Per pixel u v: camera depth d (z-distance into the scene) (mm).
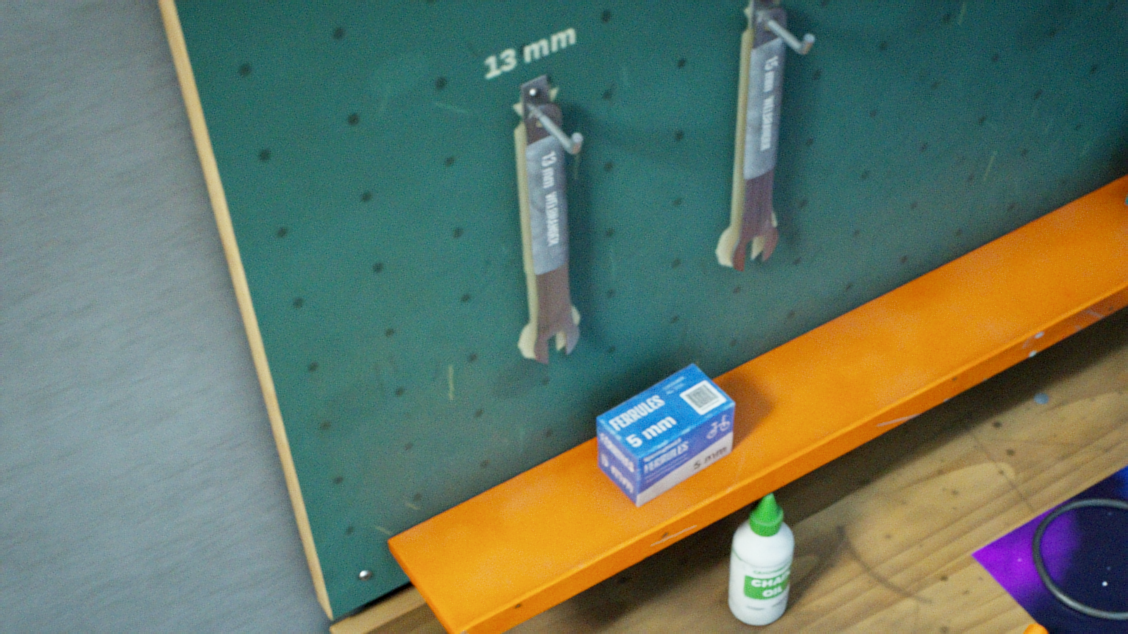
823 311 1187
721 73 958
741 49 953
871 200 1125
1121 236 1243
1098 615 1216
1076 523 1271
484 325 999
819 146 1054
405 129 859
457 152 890
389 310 945
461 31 834
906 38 1026
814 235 1117
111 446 936
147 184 825
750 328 1153
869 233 1151
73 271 838
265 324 901
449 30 830
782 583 1188
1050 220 1255
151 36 769
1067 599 1223
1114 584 1237
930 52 1049
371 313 939
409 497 1076
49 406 891
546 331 1018
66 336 864
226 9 752
